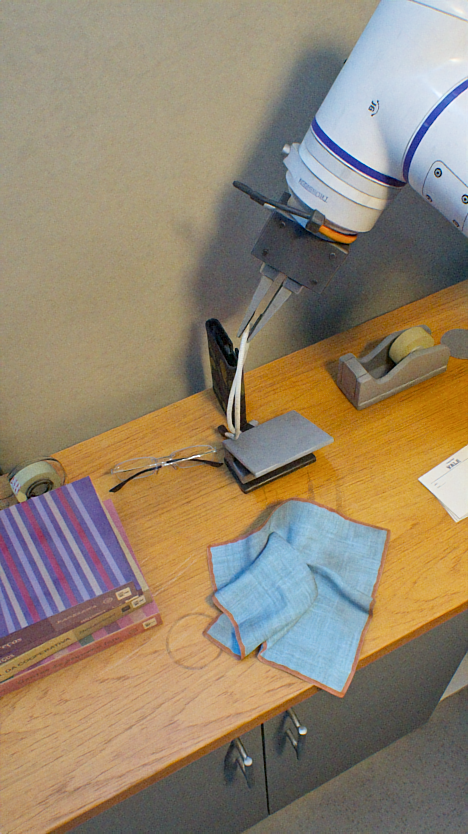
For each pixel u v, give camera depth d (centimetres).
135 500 91.3
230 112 77.6
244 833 140.0
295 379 101.9
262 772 104.6
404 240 106.1
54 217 76.7
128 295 89.1
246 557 84.6
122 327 92.3
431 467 92.2
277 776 111.5
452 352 103.3
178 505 90.6
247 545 84.4
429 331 100.3
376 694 103.2
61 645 76.4
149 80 70.9
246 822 127.1
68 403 97.5
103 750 73.8
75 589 72.4
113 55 67.6
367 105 58.6
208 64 72.6
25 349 87.5
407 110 56.5
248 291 98.4
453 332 105.6
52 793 71.7
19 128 68.3
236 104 77.3
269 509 89.6
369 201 63.5
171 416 99.0
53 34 63.9
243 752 83.0
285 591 79.5
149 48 68.7
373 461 93.1
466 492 89.4
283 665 77.7
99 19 64.8
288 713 85.5
